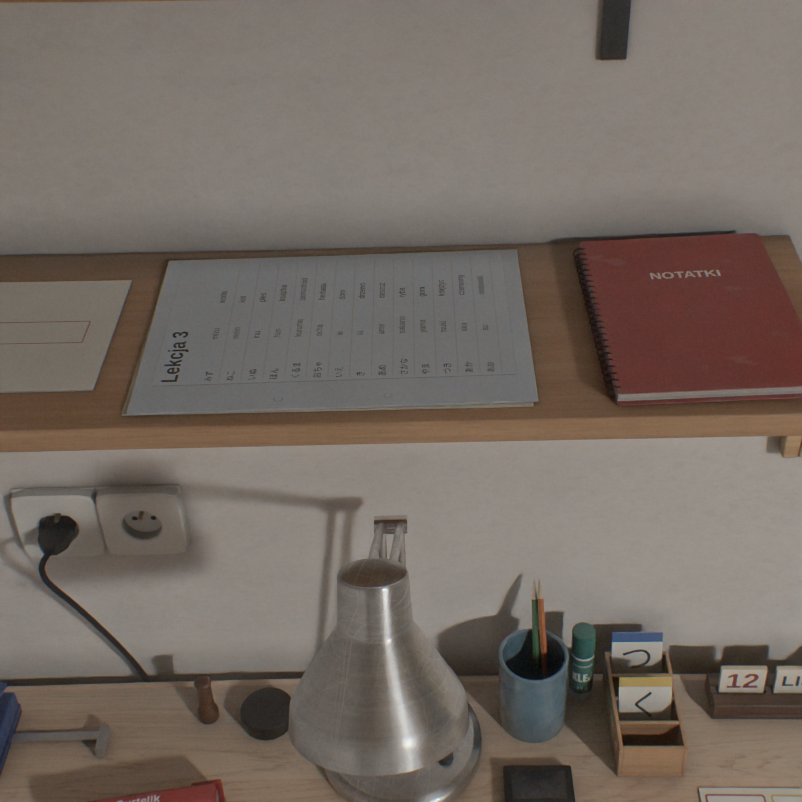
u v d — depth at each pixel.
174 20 0.946
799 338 0.912
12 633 1.368
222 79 0.973
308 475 1.225
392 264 1.031
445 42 0.953
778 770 1.269
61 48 0.961
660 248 1.020
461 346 0.934
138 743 1.321
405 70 0.967
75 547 1.267
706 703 1.336
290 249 1.066
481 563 1.298
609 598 1.328
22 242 1.066
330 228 1.053
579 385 0.896
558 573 1.306
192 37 0.953
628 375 0.884
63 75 0.974
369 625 0.872
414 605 1.338
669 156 1.010
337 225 1.051
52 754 1.315
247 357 0.932
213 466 1.219
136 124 0.998
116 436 0.879
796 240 1.058
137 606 1.342
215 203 1.040
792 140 1.002
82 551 1.271
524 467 1.216
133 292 1.016
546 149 1.007
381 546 1.180
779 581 1.309
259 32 0.950
